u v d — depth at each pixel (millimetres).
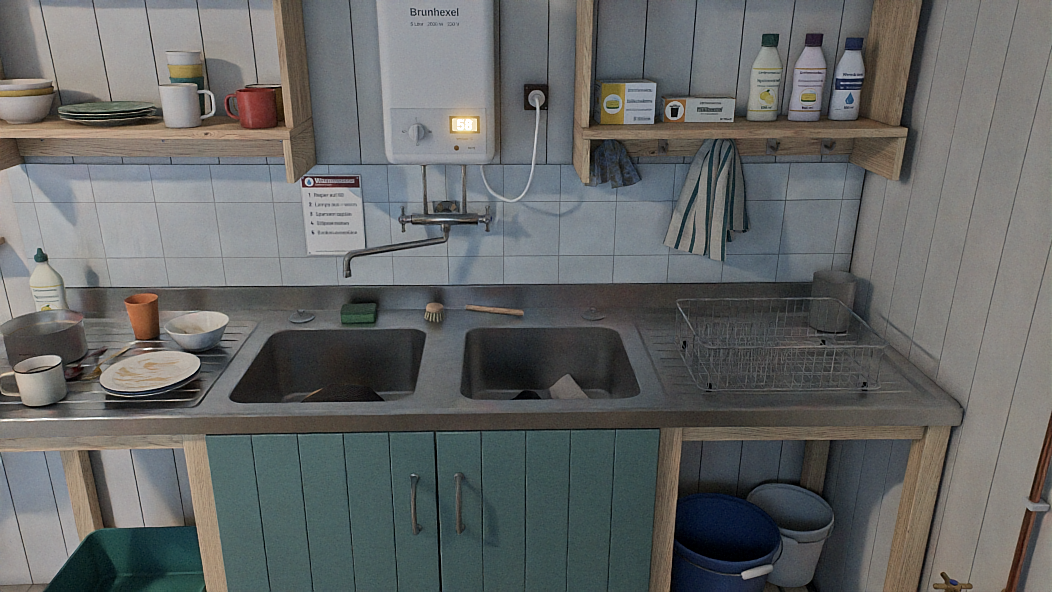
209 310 2148
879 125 1847
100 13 1894
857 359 1882
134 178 2024
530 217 2089
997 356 1547
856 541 2154
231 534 1708
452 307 2091
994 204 1552
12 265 2103
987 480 1583
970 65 1629
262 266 2115
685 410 1633
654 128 1813
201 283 2126
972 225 1622
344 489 1677
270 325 2053
